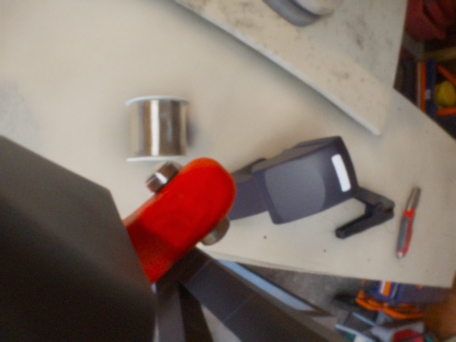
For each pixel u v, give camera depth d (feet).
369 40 1.619
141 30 1.259
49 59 1.099
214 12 1.215
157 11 1.286
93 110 1.186
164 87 1.311
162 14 1.297
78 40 1.147
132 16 1.240
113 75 1.217
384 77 1.668
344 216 1.759
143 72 1.270
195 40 1.366
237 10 1.260
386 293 4.372
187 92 1.355
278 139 1.557
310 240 1.652
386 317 6.329
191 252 0.262
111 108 1.218
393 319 6.502
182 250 0.215
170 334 0.222
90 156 1.185
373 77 1.623
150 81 1.284
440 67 4.623
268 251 1.539
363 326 6.734
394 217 1.973
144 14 1.262
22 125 1.064
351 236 1.789
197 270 0.243
